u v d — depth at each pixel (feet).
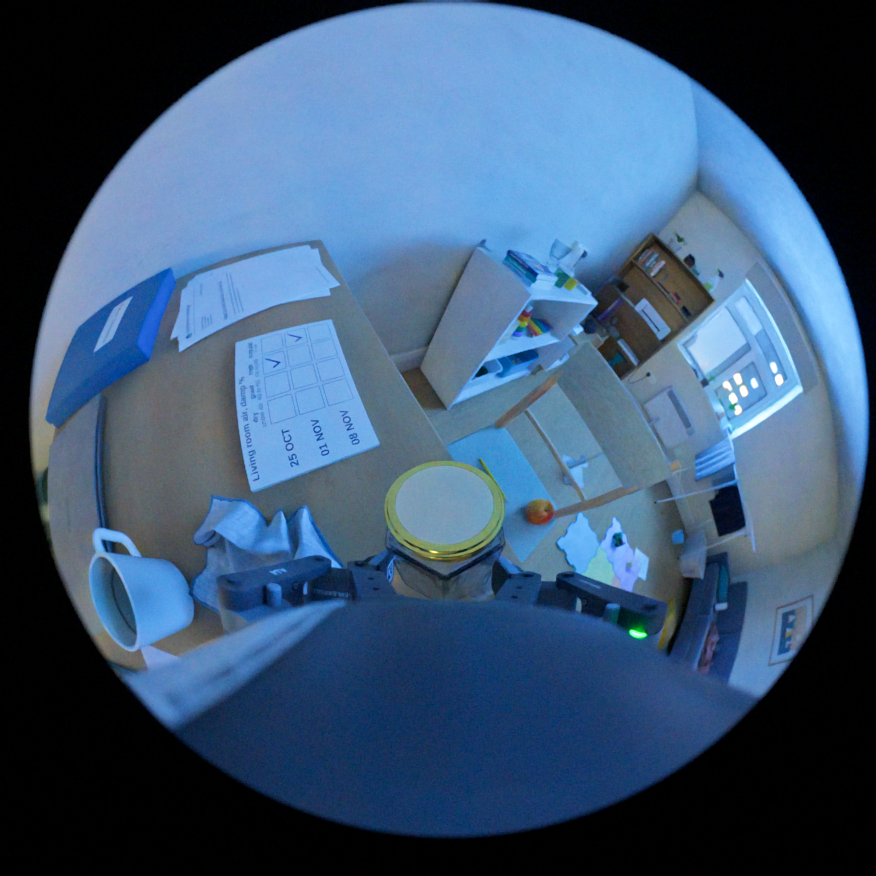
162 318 0.573
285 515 0.587
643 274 4.870
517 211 2.052
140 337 0.389
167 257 0.519
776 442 2.301
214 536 0.398
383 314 2.669
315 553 0.504
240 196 0.633
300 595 0.194
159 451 0.423
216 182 0.412
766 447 2.693
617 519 4.419
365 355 0.983
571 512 1.911
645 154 1.115
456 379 3.547
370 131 0.711
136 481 0.315
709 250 2.679
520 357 5.125
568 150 1.234
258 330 0.824
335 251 1.567
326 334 0.930
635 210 2.553
